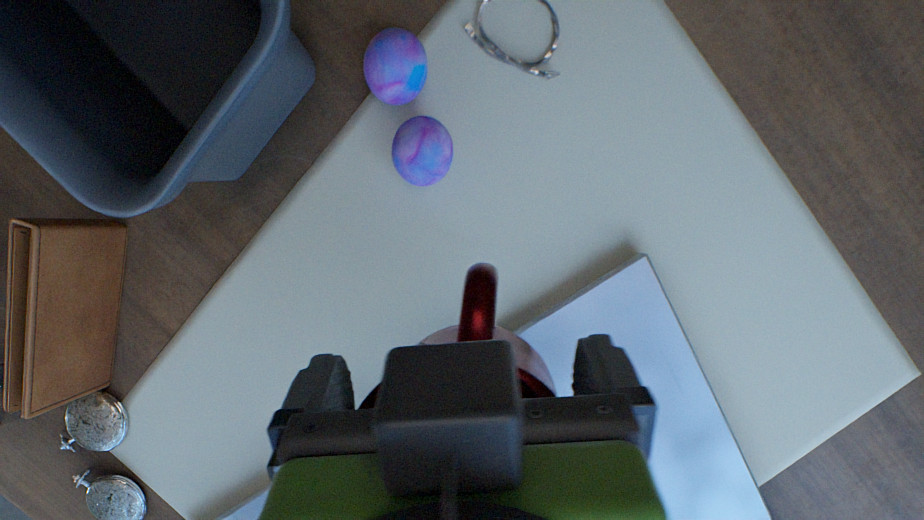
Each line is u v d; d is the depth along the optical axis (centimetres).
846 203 35.6
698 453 40.8
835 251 36.6
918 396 39.4
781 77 33.6
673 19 33.1
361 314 41.5
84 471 48.9
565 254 38.5
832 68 33.2
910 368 38.8
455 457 13.2
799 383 40.0
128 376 45.3
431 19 34.4
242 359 43.7
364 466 15.2
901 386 39.3
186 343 43.7
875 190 35.2
